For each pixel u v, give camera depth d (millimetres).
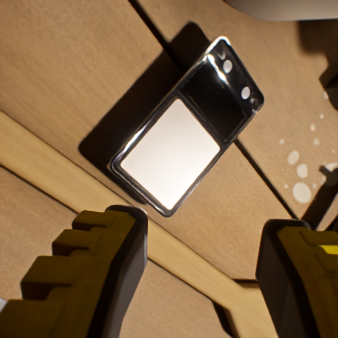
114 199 224
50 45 201
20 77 198
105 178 237
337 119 338
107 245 86
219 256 307
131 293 94
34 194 217
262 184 311
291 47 288
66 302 67
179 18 235
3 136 183
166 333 299
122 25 218
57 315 64
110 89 224
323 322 66
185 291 298
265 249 97
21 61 196
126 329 277
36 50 198
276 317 87
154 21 228
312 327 66
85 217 96
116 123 231
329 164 349
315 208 356
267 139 301
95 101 221
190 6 237
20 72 197
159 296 285
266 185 315
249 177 302
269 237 95
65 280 72
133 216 100
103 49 216
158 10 227
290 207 338
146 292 278
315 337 64
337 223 340
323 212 363
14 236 218
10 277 223
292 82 298
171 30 234
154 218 264
